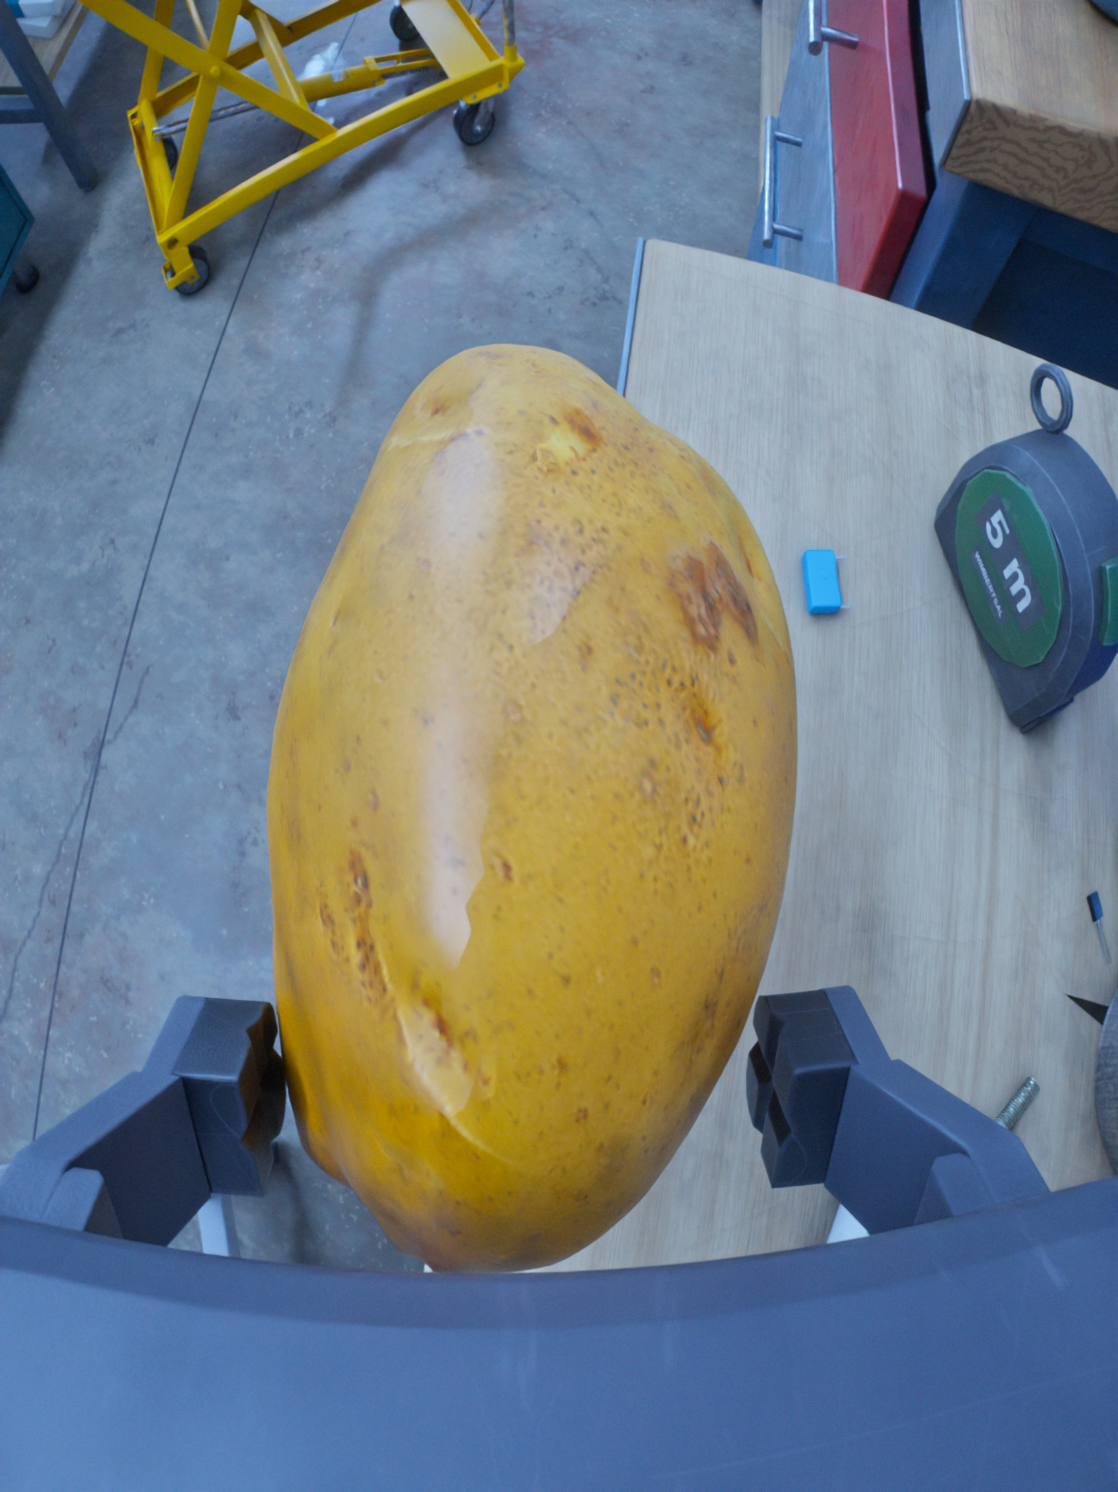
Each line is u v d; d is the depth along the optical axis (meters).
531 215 1.378
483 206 1.388
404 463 0.100
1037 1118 0.225
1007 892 0.241
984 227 0.332
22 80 1.226
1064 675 0.215
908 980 0.237
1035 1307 0.054
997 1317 0.054
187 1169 0.096
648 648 0.087
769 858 0.096
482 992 0.078
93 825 1.169
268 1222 1.042
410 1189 0.084
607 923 0.080
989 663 0.251
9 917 1.143
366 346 1.327
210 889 1.143
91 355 1.365
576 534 0.088
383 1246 1.033
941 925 0.240
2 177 1.226
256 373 1.327
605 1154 0.086
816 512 0.270
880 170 0.410
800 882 0.245
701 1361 0.055
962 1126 0.083
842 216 0.505
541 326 1.321
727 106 1.439
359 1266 1.028
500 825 0.079
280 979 0.104
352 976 0.086
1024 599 0.218
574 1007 0.080
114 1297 0.057
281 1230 1.040
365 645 0.089
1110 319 0.372
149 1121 0.089
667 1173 0.228
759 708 0.095
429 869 0.080
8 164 1.522
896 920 0.241
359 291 1.355
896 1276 0.059
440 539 0.089
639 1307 0.060
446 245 1.369
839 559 0.263
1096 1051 0.228
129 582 1.253
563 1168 0.084
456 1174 0.082
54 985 1.118
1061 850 0.242
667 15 1.514
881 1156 0.092
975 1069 0.230
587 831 0.080
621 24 1.508
